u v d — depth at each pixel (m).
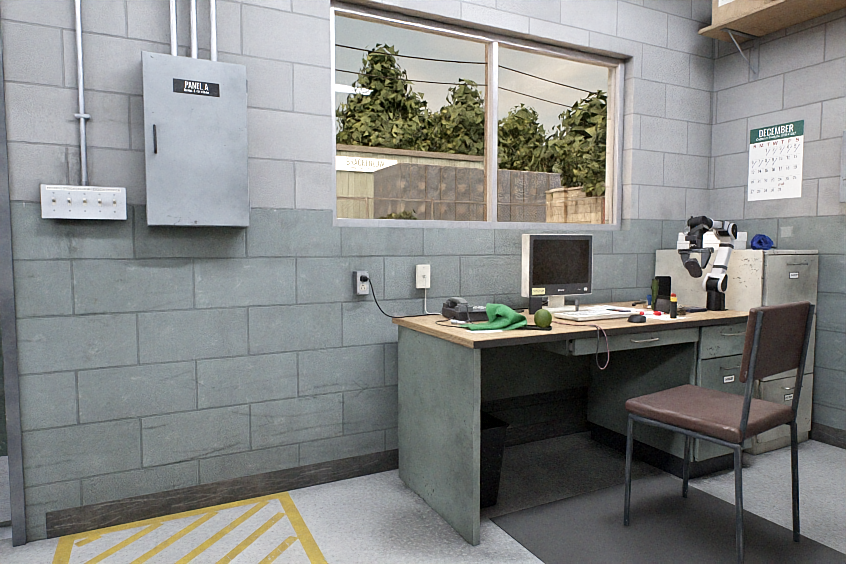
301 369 2.377
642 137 3.207
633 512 2.176
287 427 2.364
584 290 2.738
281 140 2.283
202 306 2.183
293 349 2.356
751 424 1.756
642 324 2.219
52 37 1.913
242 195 2.122
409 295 2.589
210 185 2.068
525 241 2.588
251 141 2.230
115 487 2.081
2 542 1.969
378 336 2.530
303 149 2.326
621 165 3.240
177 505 2.180
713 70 3.448
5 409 2.042
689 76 3.354
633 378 2.718
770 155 3.152
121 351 2.064
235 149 2.100
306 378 2.389
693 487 2.400
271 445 2.338
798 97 3.011
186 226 2.105
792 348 1.845
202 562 1.843
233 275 2.229
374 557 1.872
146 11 2.037
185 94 2.012
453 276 2.690
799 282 2.831
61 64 1.929
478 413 1.915
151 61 1.957
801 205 3.014
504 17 2.736
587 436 3.053
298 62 2.296
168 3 2.068
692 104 3.381
